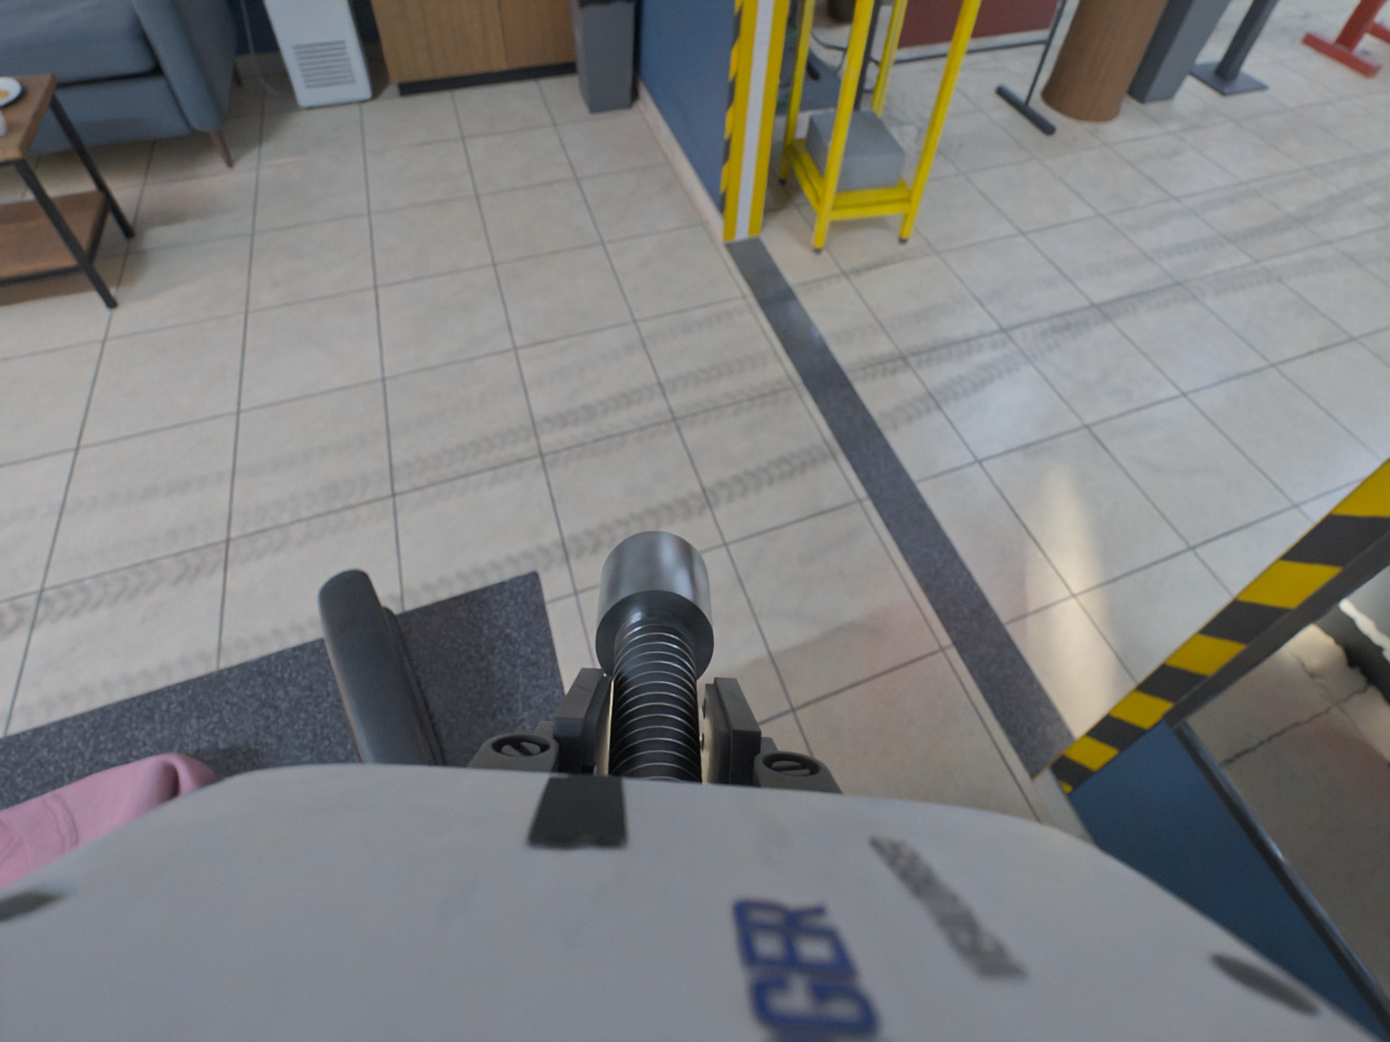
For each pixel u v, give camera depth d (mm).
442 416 1857
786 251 2371
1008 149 2864
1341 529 758
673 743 125
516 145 2705
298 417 1832
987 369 2064
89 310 2039
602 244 2347
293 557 1583
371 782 63
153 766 357
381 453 1773
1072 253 2441
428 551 1608
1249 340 2200
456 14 2716
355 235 2314
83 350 1941
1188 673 976
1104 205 2639
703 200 2467
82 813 354
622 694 138
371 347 2001
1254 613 869
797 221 2481
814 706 1432
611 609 150
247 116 2744
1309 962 894
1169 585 1645
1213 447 1917
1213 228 2579
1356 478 1873
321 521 1644
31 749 393
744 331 2116
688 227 2429
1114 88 2949
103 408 1820
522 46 2877
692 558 162
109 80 2216
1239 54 3253
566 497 1717
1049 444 1896
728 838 52
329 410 1851
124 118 2271
